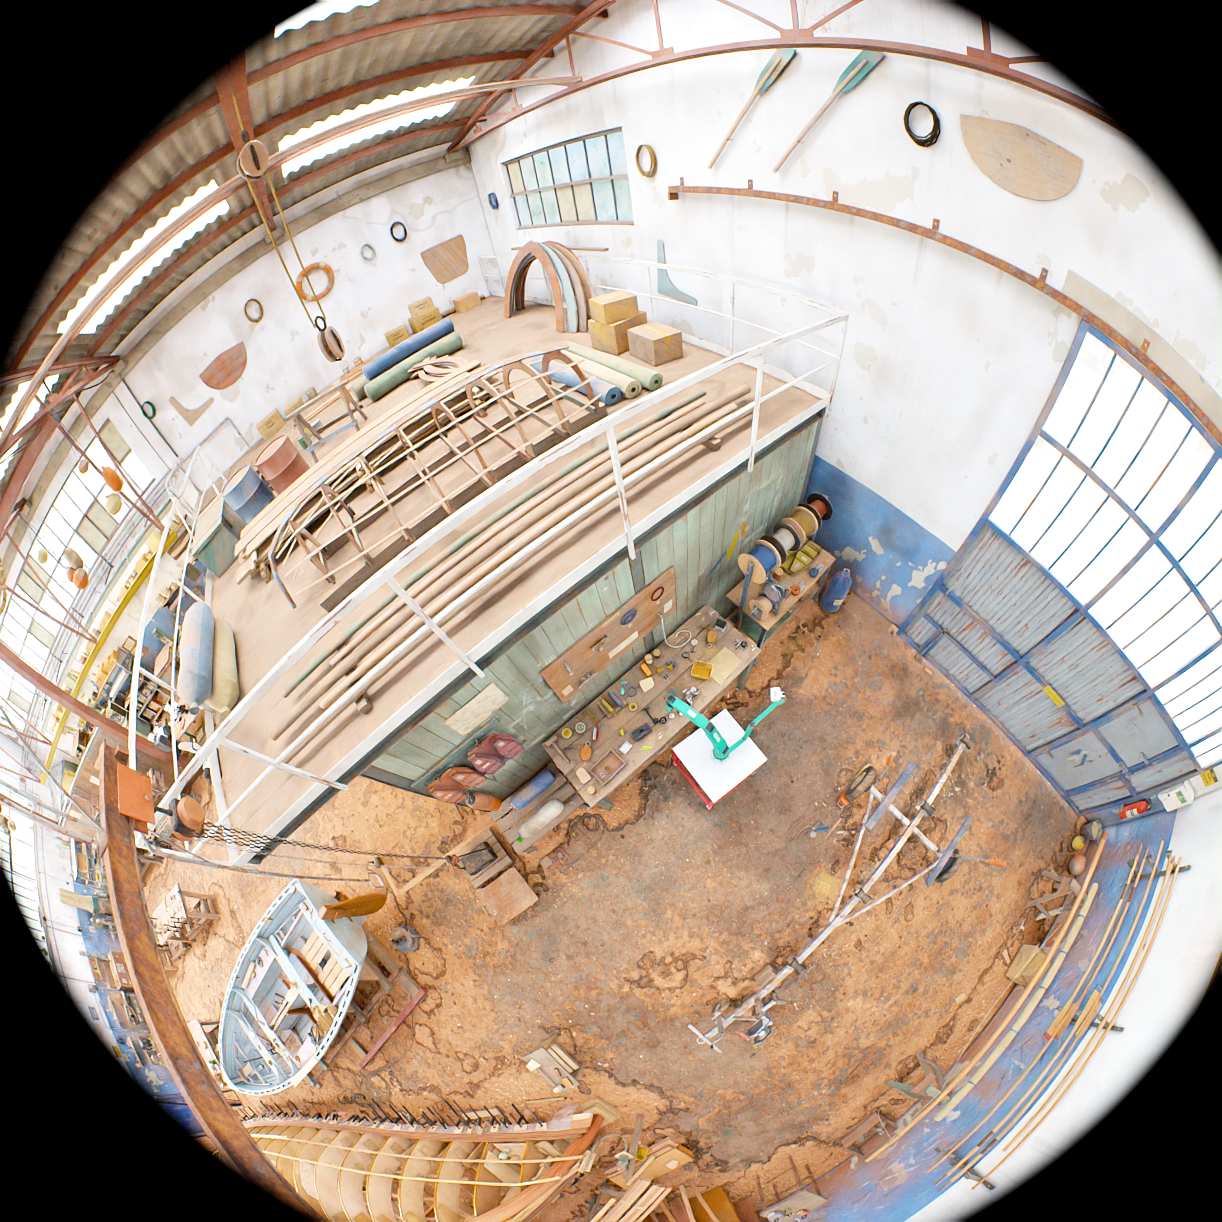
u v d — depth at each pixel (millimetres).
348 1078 1974
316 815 3938
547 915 3353
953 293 1777
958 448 2603
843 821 3526
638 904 3364
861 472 3659
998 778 3369
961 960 2424
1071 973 1386
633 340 3618
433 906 3402
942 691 4027
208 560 2810
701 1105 2076
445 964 3052
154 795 3013
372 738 1917
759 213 2405
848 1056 2148
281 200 2260
